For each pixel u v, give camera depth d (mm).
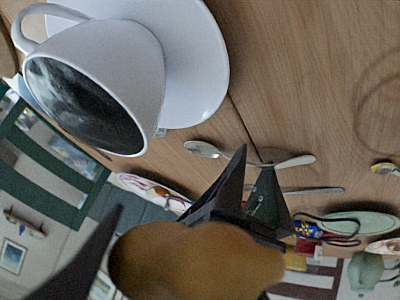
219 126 205
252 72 139
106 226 51
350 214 265
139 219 1793
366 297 865
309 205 300
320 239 374
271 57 124
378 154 158
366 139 150
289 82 135
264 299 54
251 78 144
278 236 176
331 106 138
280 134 185
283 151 205
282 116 165
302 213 309
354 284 445
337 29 93
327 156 188
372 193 214
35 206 519
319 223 310
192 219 166
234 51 130
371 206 242
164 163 335
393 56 88
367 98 120
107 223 52
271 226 159
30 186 513
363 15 79
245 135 204
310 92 136
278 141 195
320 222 306
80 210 629
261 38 115
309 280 1125
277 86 142
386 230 261
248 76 143
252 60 131
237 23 112
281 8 95
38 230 2024
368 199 229
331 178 218
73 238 2384
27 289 1732
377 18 76
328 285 1046
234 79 150
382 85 106
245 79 147
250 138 209
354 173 195
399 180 175
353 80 114
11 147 1877
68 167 611
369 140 150
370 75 105
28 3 124
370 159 168
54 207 569
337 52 104
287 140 189
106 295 1654
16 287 1594
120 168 453
